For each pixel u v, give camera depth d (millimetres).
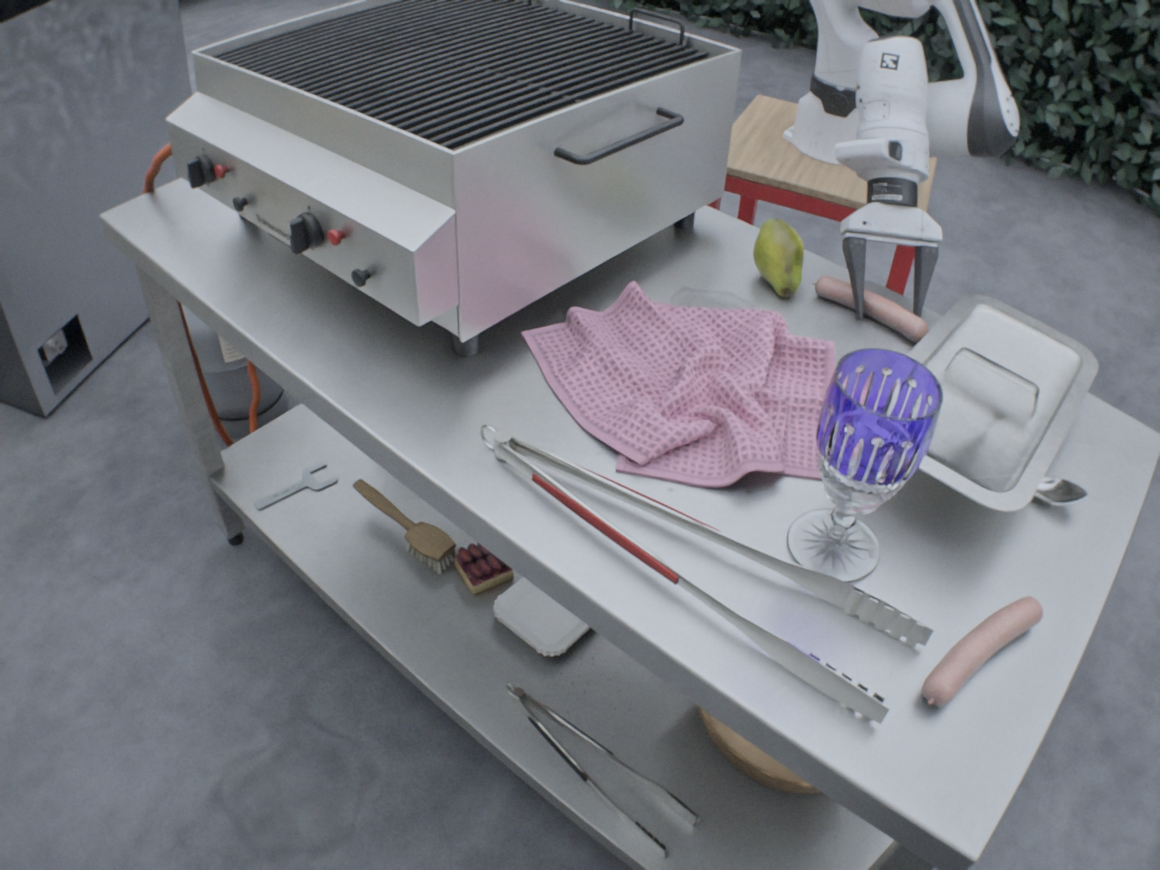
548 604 1298
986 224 2755
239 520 1589
